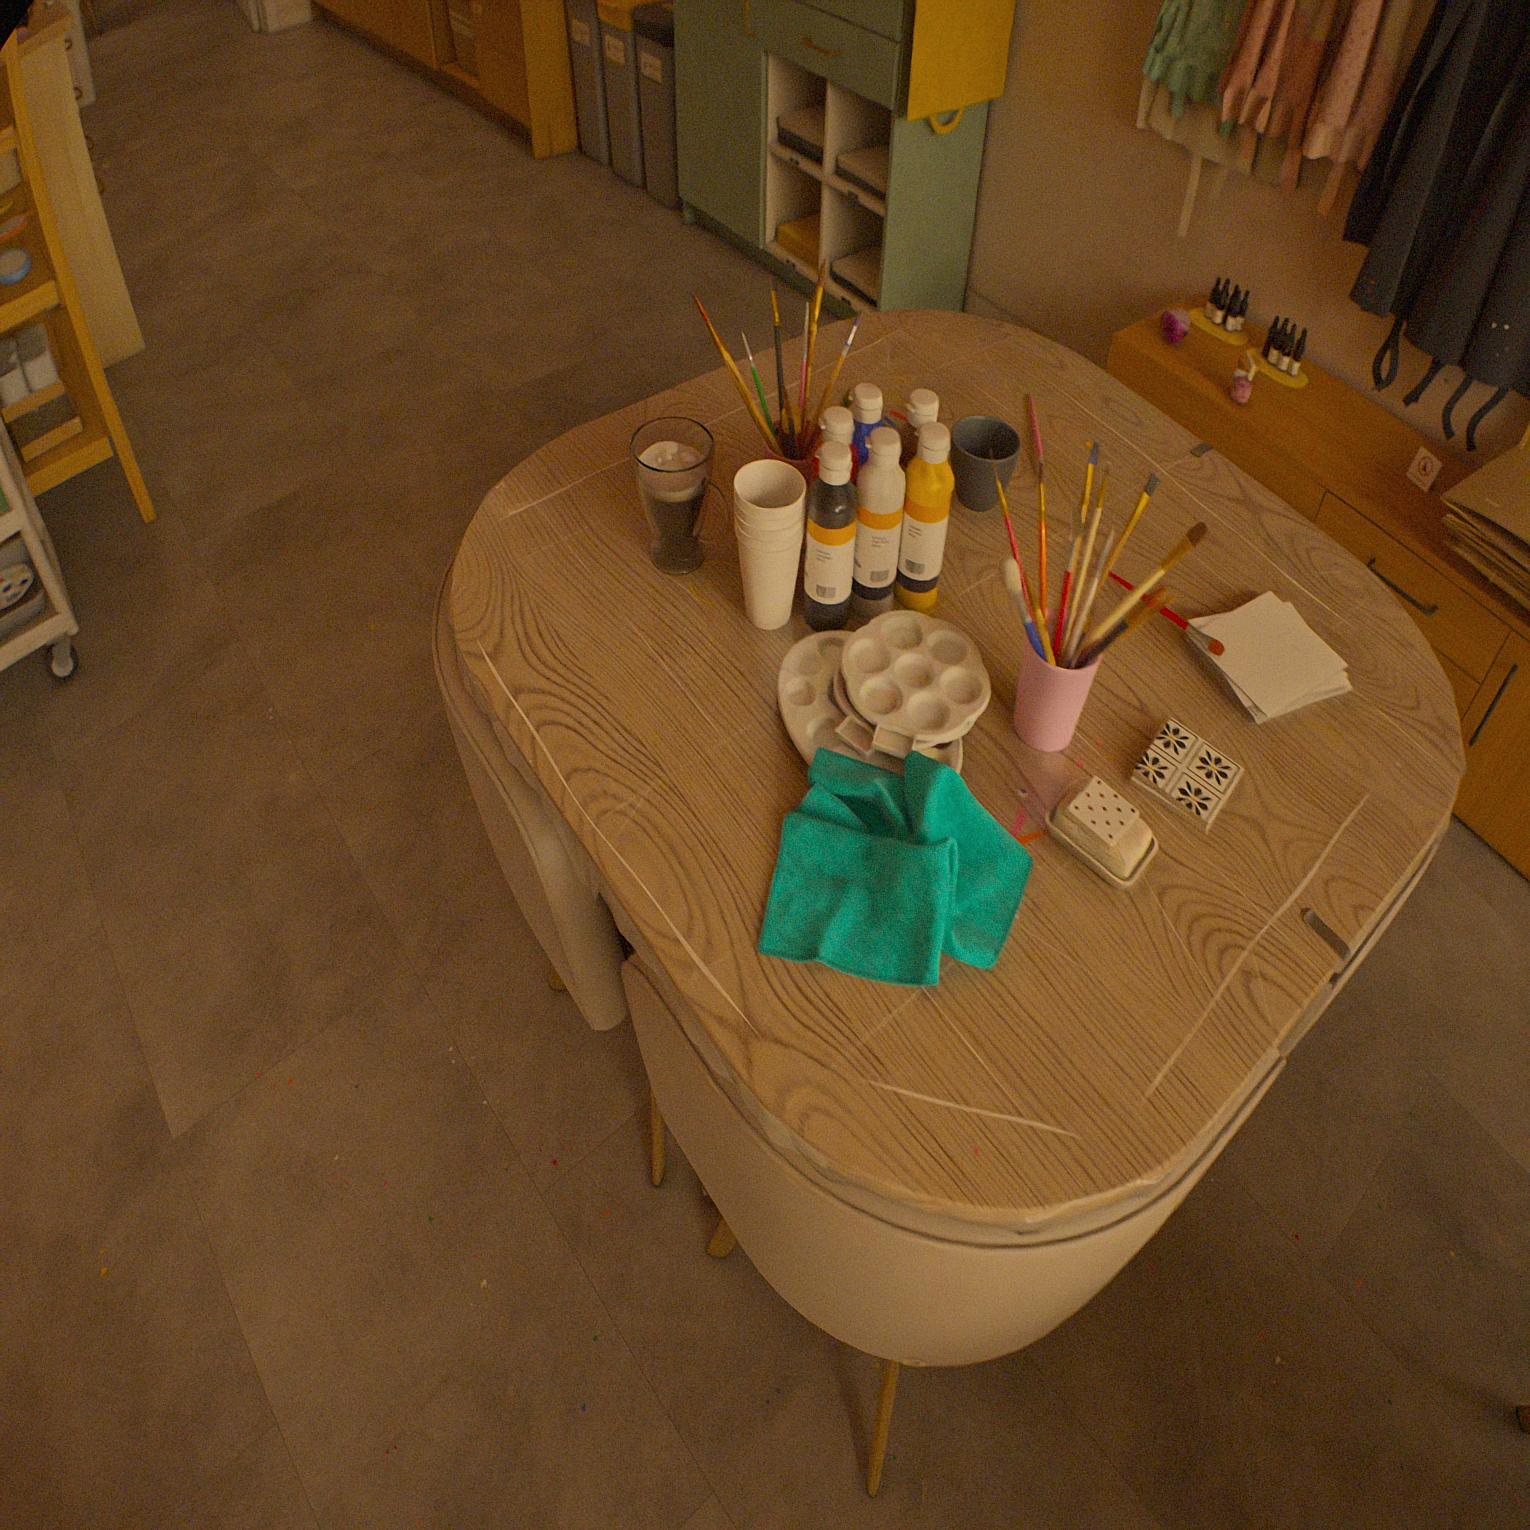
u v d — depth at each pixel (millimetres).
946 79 2469
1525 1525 1298
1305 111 1997
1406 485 2023
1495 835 2007
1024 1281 773
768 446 1063
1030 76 2581
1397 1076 1704
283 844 1806
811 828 871
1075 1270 783
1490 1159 1624
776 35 2676
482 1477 1267
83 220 2487
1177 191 2404
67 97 2263
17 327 2184
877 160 2768
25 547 2016
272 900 1736
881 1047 775
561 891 976
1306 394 2203
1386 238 1926
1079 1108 759
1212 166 2303
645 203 3514
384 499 2412
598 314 3003
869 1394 1365
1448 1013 1787
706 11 2847
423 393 2698
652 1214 1481
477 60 3746
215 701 1997
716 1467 1300
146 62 4701
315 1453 1260
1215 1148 792
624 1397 1339
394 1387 1317
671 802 898
